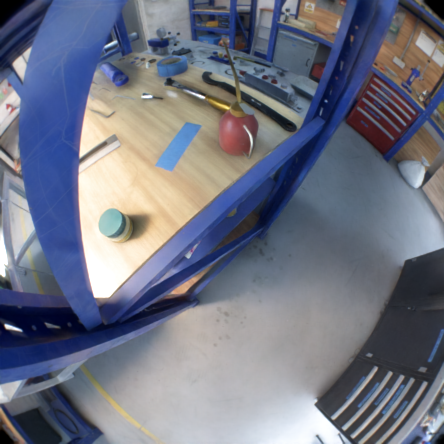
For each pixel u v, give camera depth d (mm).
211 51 698
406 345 576
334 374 946
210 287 1181
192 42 774
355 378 742
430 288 664
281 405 885
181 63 495
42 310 149
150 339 1055
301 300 1150
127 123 441
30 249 1219
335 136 1654
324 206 1375
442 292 525
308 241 1283
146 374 963
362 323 1068
